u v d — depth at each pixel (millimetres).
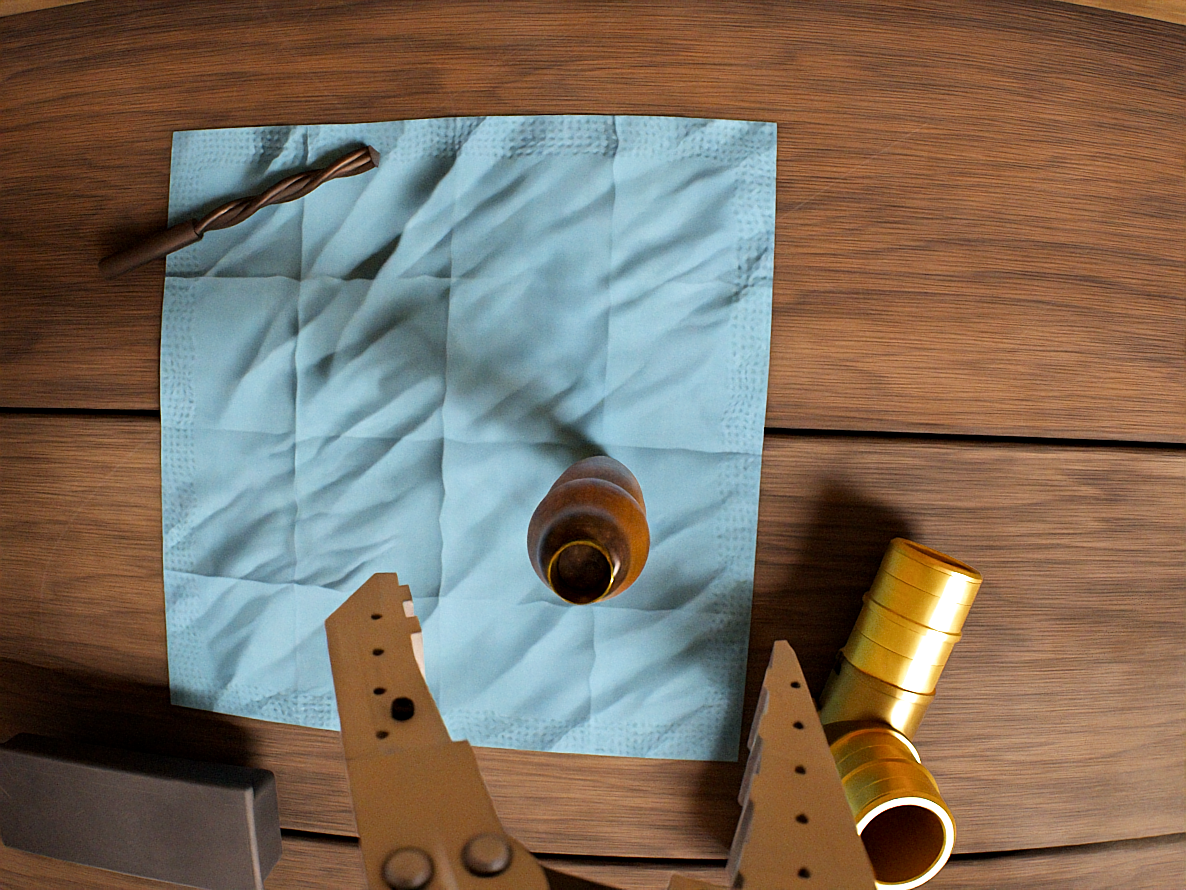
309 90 274
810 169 269
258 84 275
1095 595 279
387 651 152
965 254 269
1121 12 250
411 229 276
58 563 297
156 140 278
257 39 273
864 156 268
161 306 285
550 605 287
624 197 272
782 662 158
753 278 273
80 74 277
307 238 279
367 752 130
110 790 268
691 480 281
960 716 286
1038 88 262
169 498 291
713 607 285
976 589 250
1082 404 272
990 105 263
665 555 284
